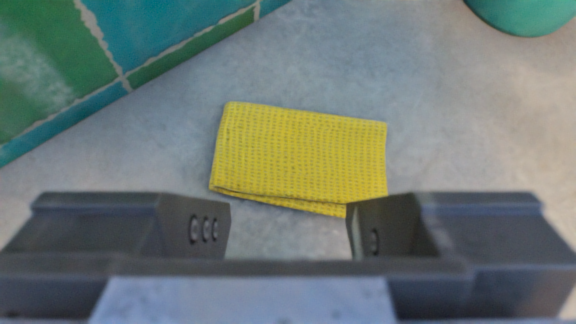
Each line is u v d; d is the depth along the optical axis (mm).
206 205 117
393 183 241
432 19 288
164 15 202
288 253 220
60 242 66
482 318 68
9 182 214
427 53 277
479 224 70
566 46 296
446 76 273
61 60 181
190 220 97
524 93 276
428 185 244
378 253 106
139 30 199
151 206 72
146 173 225
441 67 275
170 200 81
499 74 279
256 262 57
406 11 287
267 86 253
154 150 230
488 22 290
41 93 189
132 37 200
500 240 66
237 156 218
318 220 228
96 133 229
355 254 142
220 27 245
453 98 267
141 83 238
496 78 277
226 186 206
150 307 50
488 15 284
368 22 280
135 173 224
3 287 56
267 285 54
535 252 64
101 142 227
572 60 292
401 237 84
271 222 224
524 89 277
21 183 214
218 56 255
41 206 72
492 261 62
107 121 232
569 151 265
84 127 229
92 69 199
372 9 284
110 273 55
